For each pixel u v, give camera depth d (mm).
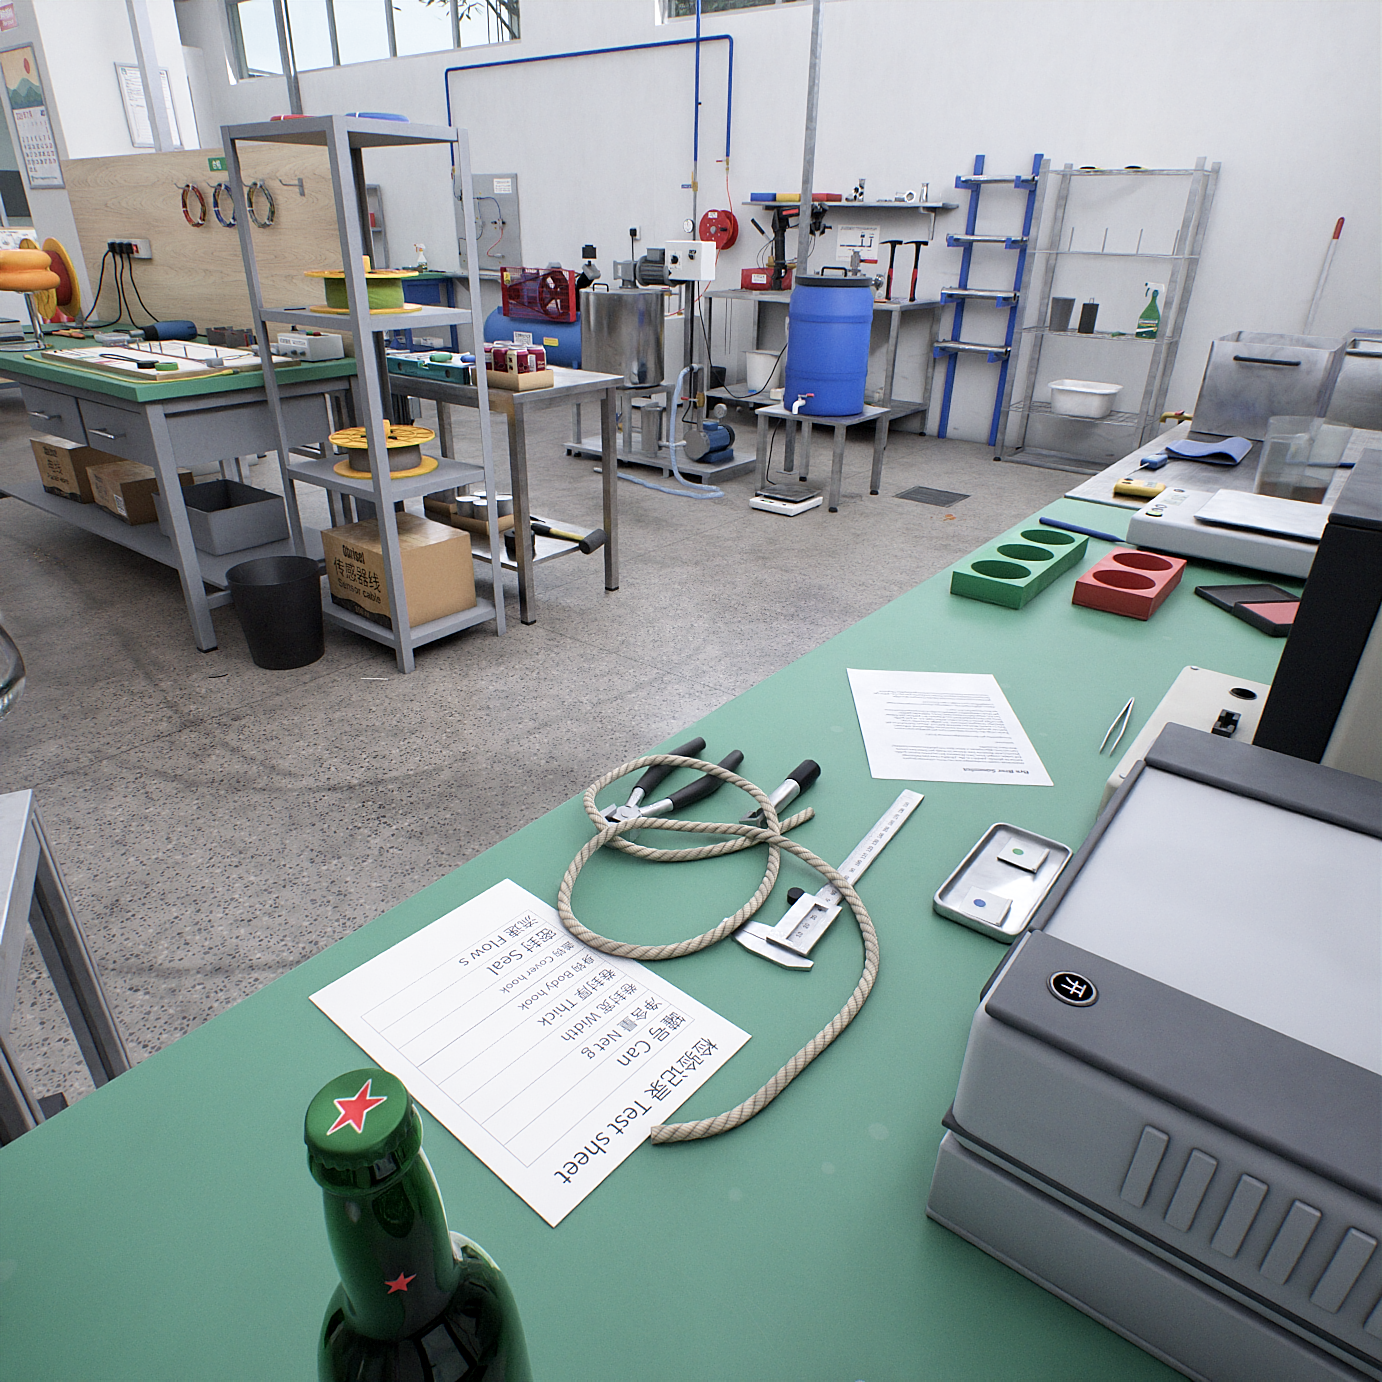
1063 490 4829
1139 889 431
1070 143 4978
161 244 3485
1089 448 5479
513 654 2880
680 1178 438
